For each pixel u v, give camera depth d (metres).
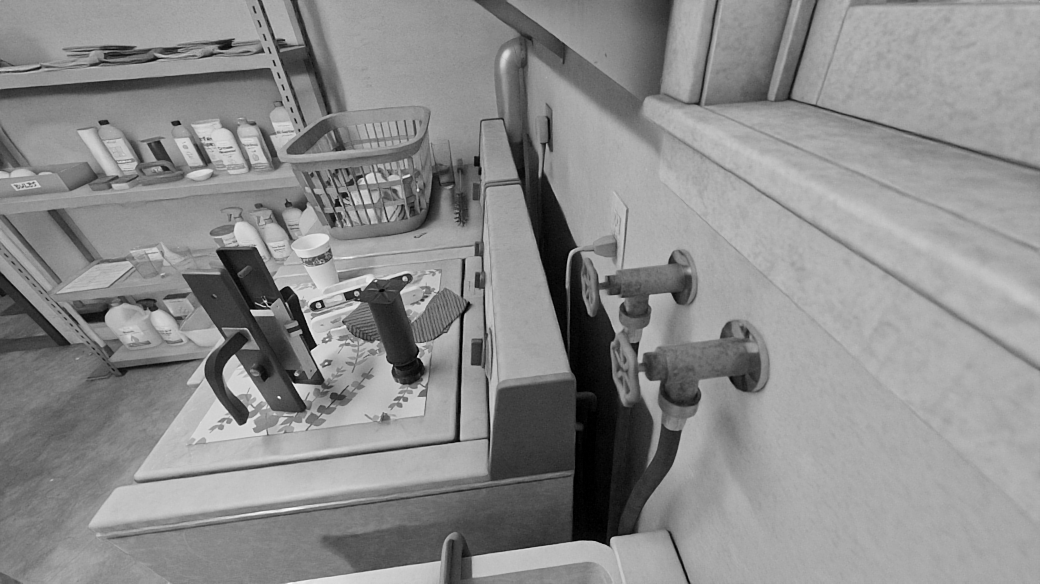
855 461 0.235
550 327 0.562
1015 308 0.129
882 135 0.257
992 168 0.204
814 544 0.277
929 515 0.195
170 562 0.620
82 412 1.952
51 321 2.297
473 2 1.660
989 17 0.208
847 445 0.240
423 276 1.000
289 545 0.628
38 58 1.615
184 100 1.750
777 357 0.294
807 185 0.210
